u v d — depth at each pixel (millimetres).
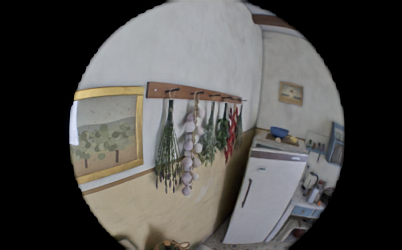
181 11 412
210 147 768
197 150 671
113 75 317
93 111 278
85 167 271
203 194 1006
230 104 1030
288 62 1416
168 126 505
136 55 359
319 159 1363
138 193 500
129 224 458
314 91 1292
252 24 1128
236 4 751
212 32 640
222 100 877
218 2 569
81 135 252
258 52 1418
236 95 1089
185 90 584
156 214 613
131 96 381
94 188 314
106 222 340
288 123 1597
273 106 1678
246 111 1385
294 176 1041
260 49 1480
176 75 540
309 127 1427
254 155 1029
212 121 754
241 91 1162
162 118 541
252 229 1248
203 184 968
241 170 1777
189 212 897
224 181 1324
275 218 1183
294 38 1222
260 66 1568
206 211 1153
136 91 389
